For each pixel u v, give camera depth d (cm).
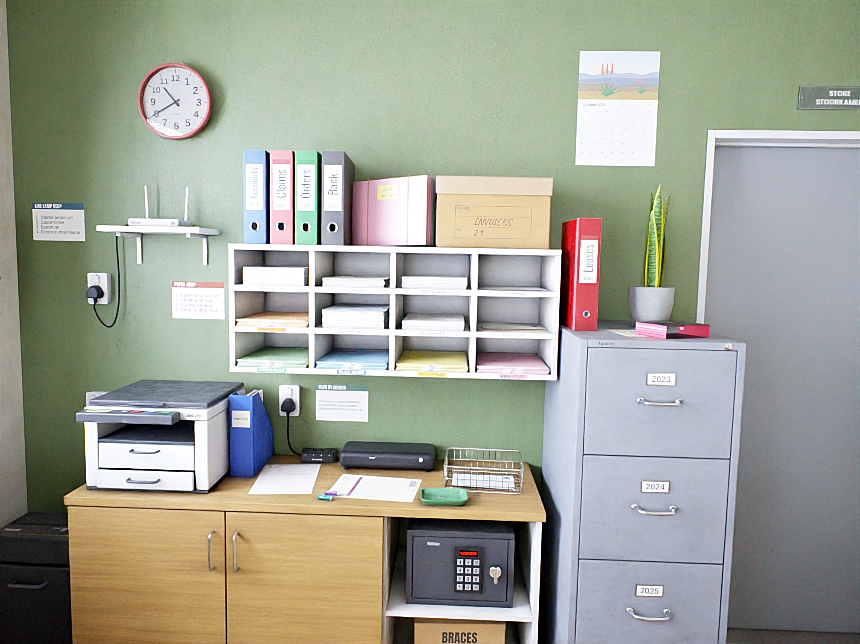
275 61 234.1
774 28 225.9
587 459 178.8
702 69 228.2
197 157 238.6
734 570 256.5
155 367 247.0
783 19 225.4
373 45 232.1
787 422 250.0
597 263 194.3
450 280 206.9
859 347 246.1
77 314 246.3
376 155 235.8
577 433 178.2
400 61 232.3
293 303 241.3
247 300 221.3
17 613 223.9
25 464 252.9
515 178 203.1
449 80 232.2
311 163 206.7
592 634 183.6
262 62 234.3
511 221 204.9
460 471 231.9
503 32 229.8
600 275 236.6
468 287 224.7
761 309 246.3
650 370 175.7
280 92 235.1
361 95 234.0
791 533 254.1
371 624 200.7
